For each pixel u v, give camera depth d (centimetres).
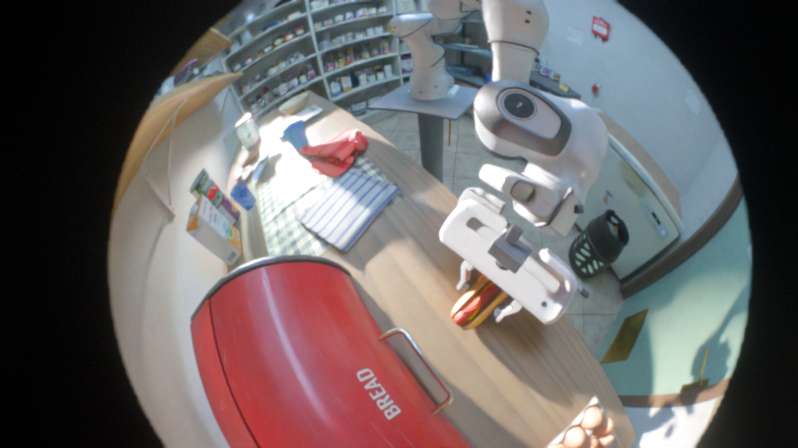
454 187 158.0
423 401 23.6
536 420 24.6
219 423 8.4
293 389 14.3
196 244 27.7
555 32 60.6
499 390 27.6
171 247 16.5
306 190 44.3
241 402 11.0
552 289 24.1
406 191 42.3
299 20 46.5
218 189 32.0
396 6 75.7
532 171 21.4
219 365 11.9
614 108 82.3
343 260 36.8
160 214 12.1
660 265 72.5
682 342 27.5
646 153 70.9
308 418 13.1
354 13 72.1
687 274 42.7
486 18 12.8
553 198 19.6
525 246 21.3
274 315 17.7
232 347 13.6
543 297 24.6
